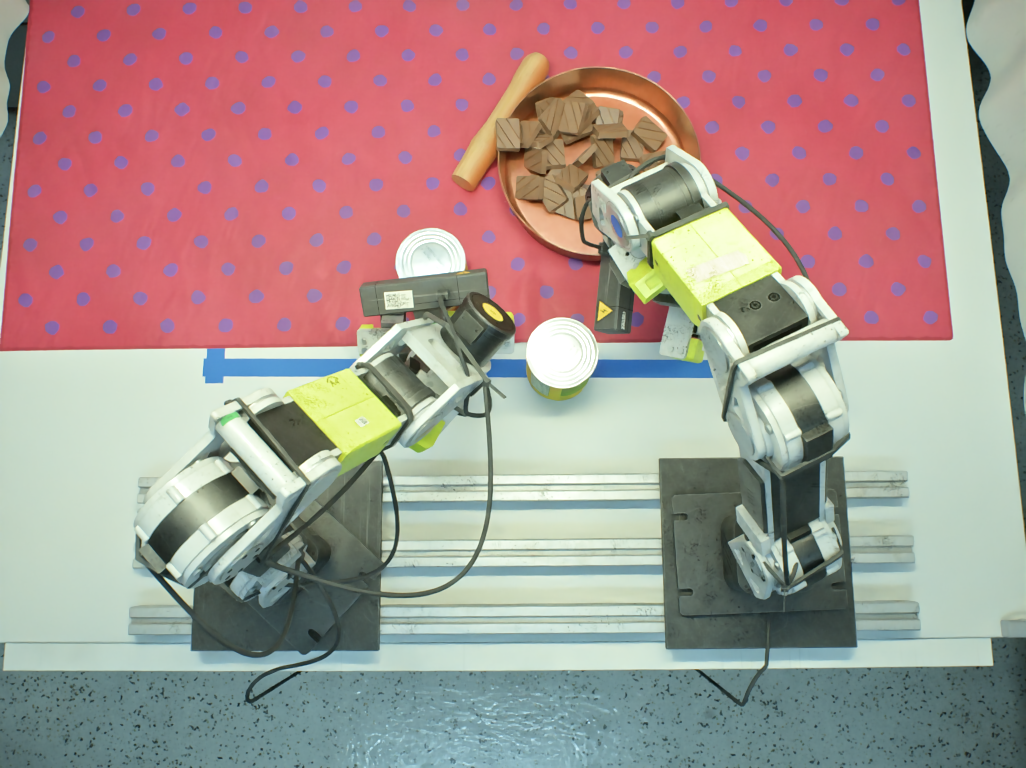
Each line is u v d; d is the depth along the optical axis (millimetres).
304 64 1038
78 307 985
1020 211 950
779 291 585
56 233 1003
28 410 965
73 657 917
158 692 1609
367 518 900
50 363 974
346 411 628
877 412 949
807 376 589
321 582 628
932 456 939
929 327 965
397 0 1052
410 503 939
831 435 584
